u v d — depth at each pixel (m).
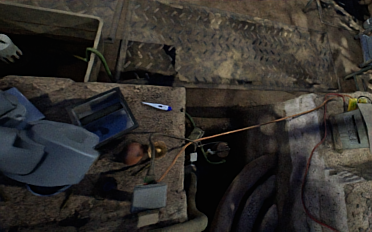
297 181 1.273
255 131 1.630
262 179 1.468
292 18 2.881
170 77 1.822
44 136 0.385
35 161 0.381
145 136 0.855
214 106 1.901
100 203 0.720
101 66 1.617
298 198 1.245
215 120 1.745
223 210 1.194
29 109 0.720
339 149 1.287
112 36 1.731
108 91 0.772
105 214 0.699
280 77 2.371
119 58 1.690
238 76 2.130
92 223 0.666
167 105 0.939
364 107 1.137
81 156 0.409
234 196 1.248
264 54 2.399
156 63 1.810
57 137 0.400
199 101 1.856
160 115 0.910
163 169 0.839
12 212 0.627
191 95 1.843
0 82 0.722
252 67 2.252
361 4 3.968
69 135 0.448
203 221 0.770
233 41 2.268
